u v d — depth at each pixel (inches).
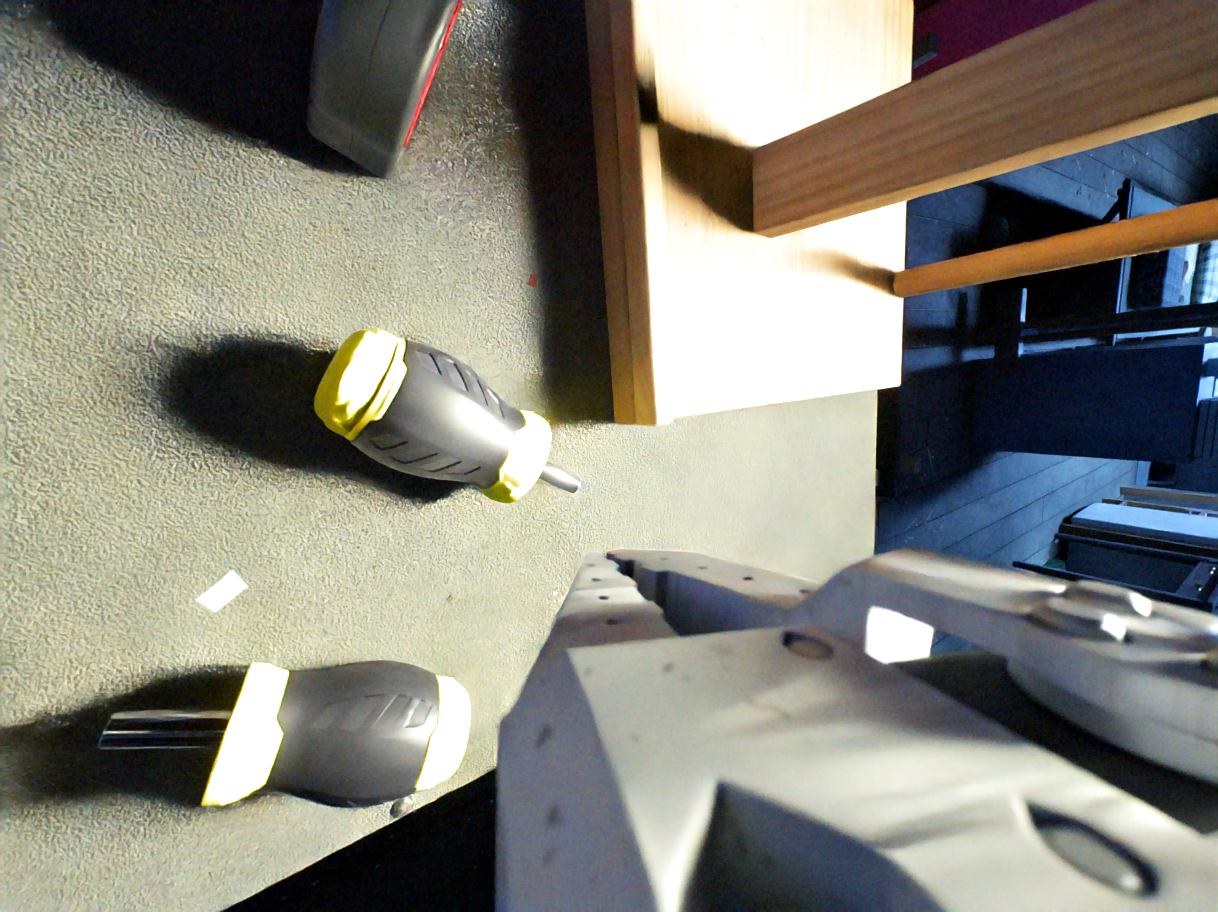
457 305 7.37
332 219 6.40
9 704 5.29
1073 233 9.51
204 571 6.06
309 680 6.07
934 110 7.18
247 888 6.68
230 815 6.48
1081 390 82.40
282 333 6.23
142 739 5.22
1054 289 94.70
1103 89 6.02
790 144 8.65
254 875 6.71
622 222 8.00
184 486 5.87
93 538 5.50
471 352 7.56
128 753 5.86
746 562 11.64
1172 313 72.52
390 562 7.23
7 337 5.01
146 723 5.28
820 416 12.62
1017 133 6.61
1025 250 10.08
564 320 8.37
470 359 7.56
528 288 7.95
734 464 11.05
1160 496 154.49
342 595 6.93
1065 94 6.24
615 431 9.18
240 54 5.75
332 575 6.83
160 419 5.69
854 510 13.97
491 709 8.39
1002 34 32.80
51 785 5.53
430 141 6.94
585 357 8.67
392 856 42.33
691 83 8.43
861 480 14.00
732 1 8.73
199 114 5.61
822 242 10.81
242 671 6.38
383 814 7.57
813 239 10.64
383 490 7.08
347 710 5.84
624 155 7.60
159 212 5.51
